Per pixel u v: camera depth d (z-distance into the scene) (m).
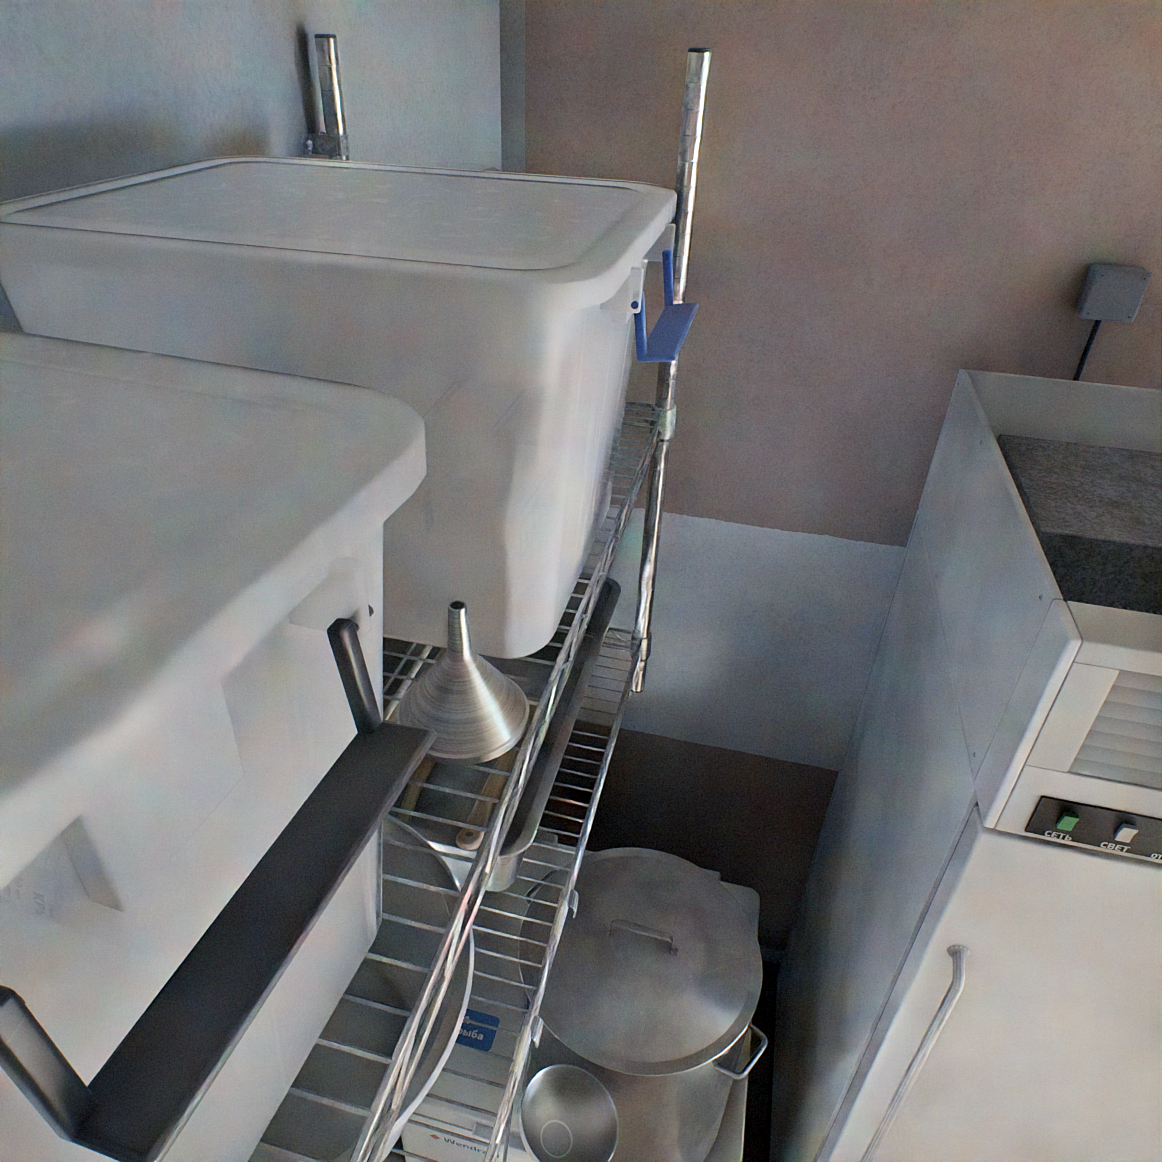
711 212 1.649
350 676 0.265
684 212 0.958
